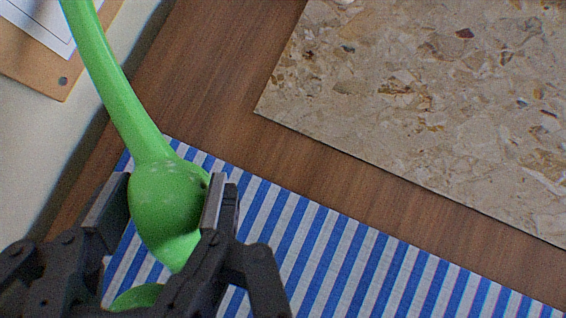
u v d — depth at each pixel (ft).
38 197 0.897
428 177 0.876
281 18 0.985
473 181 0.870
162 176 0.516
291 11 0.988
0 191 0.771
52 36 0.690
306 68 0.945
